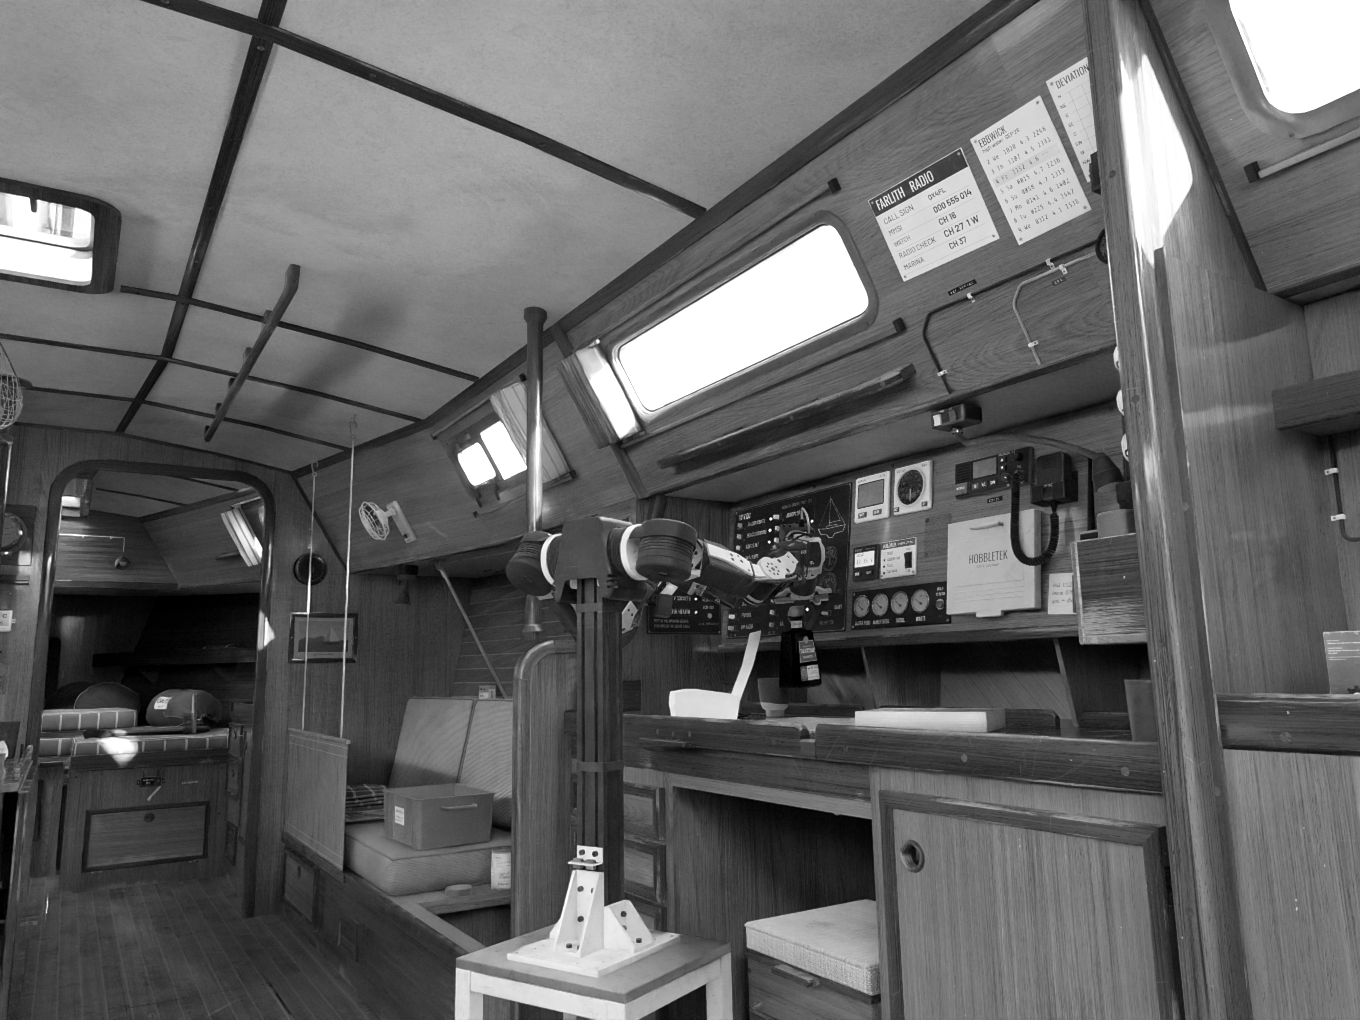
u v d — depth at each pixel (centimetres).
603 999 146.4
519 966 158.6
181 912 397.7
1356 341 120.6
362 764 418.8
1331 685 94.1
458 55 152.3
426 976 239.9
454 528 358.3
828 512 229.7
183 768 468.8
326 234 213.6
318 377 308.5
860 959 152.3
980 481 189.9
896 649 224.0
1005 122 138.2
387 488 376.7
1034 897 117.3
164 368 308.8
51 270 238.6
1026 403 172.2
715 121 163.2
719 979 166.9
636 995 146.5
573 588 177.8
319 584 420.8
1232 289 116.7
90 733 457.9
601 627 174.0
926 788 134.8
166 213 207.4
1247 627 106.5
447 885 285.1
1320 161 112.8
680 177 180.3
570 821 226.9
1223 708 99.1
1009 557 178.2
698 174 178.8
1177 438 104.9
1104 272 137.7
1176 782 98.6
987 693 217.9
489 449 312.7
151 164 187.6
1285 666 109.7
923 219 155.3
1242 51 113.0
